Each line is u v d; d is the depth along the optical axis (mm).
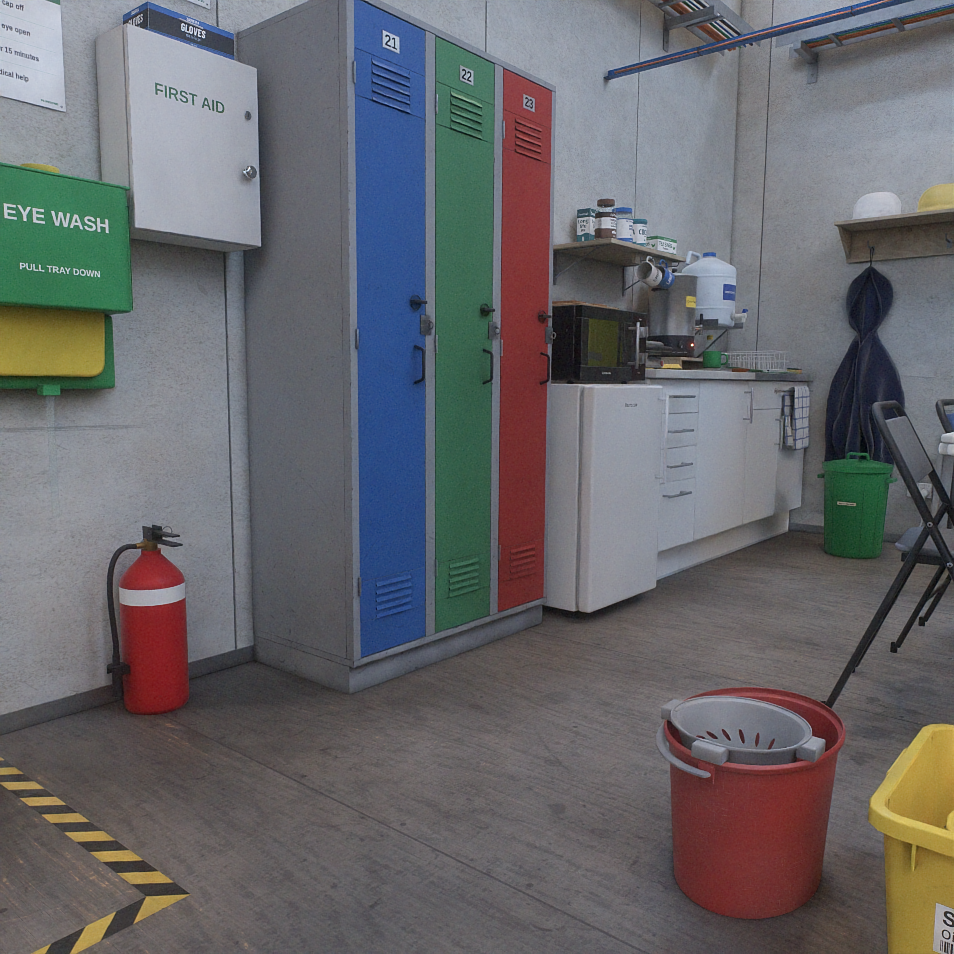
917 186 4253
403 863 1460
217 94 2102
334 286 2136
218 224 2135
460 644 2590
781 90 4640
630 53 3871
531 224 2657
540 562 2855
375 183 2137
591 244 3373
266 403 2364
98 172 2041
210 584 2382
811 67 4522
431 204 2300
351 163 2071
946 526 4230
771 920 1311
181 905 1339
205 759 1856
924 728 1367
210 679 2355
